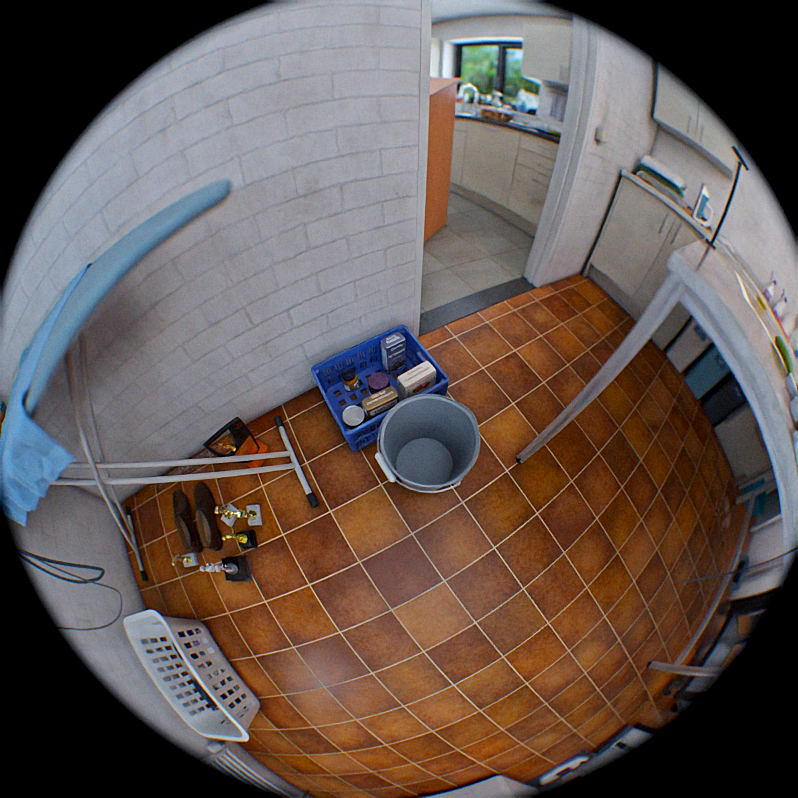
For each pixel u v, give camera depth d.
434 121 0.957
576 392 1.125
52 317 0.153
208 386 0.780
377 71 0.280
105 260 0.186
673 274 0.245
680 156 0.519
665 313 0.292
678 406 1.088
